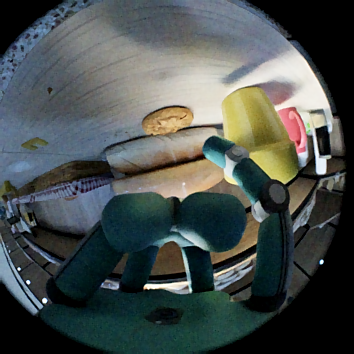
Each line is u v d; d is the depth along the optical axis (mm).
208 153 70
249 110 66
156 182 189
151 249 55
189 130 194
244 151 51
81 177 241
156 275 251
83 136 117
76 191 213
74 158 205
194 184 191
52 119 57
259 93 55
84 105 63
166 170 191
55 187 213
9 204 314
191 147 194
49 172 222
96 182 289
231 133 92
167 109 101
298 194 259
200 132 193
